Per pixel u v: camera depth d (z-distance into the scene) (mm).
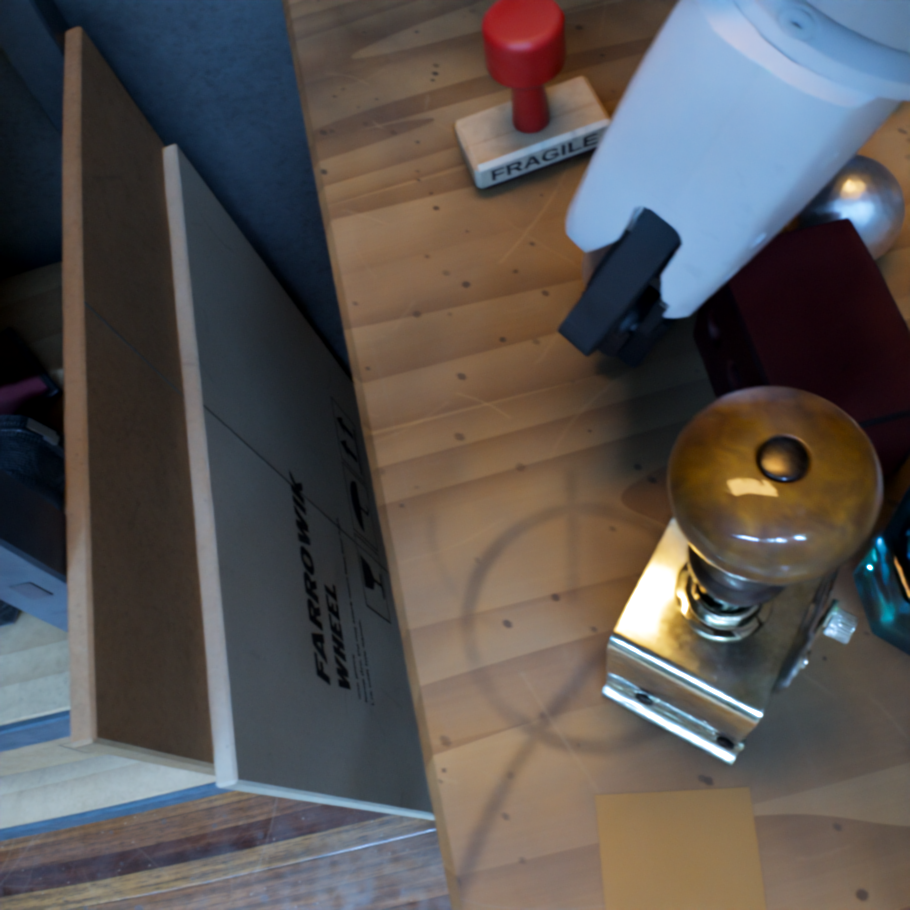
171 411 622
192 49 726
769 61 180
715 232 219
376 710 827
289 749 612
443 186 402
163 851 1172
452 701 306
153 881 1157
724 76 186
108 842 1187
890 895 261
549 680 304
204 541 596
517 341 362
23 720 689
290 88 779
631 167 222
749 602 211
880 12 160
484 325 368
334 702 725
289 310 947
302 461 832
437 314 374
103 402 530
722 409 177
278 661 638
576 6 438
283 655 650
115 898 1154
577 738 295
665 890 272
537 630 311
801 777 279
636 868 276
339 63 446
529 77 347
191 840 1172
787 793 278
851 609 299
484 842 286
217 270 763
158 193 722
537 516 329
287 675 647
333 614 786
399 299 380
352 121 428
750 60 180
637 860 276
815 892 265
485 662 309
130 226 646
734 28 181
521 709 301
